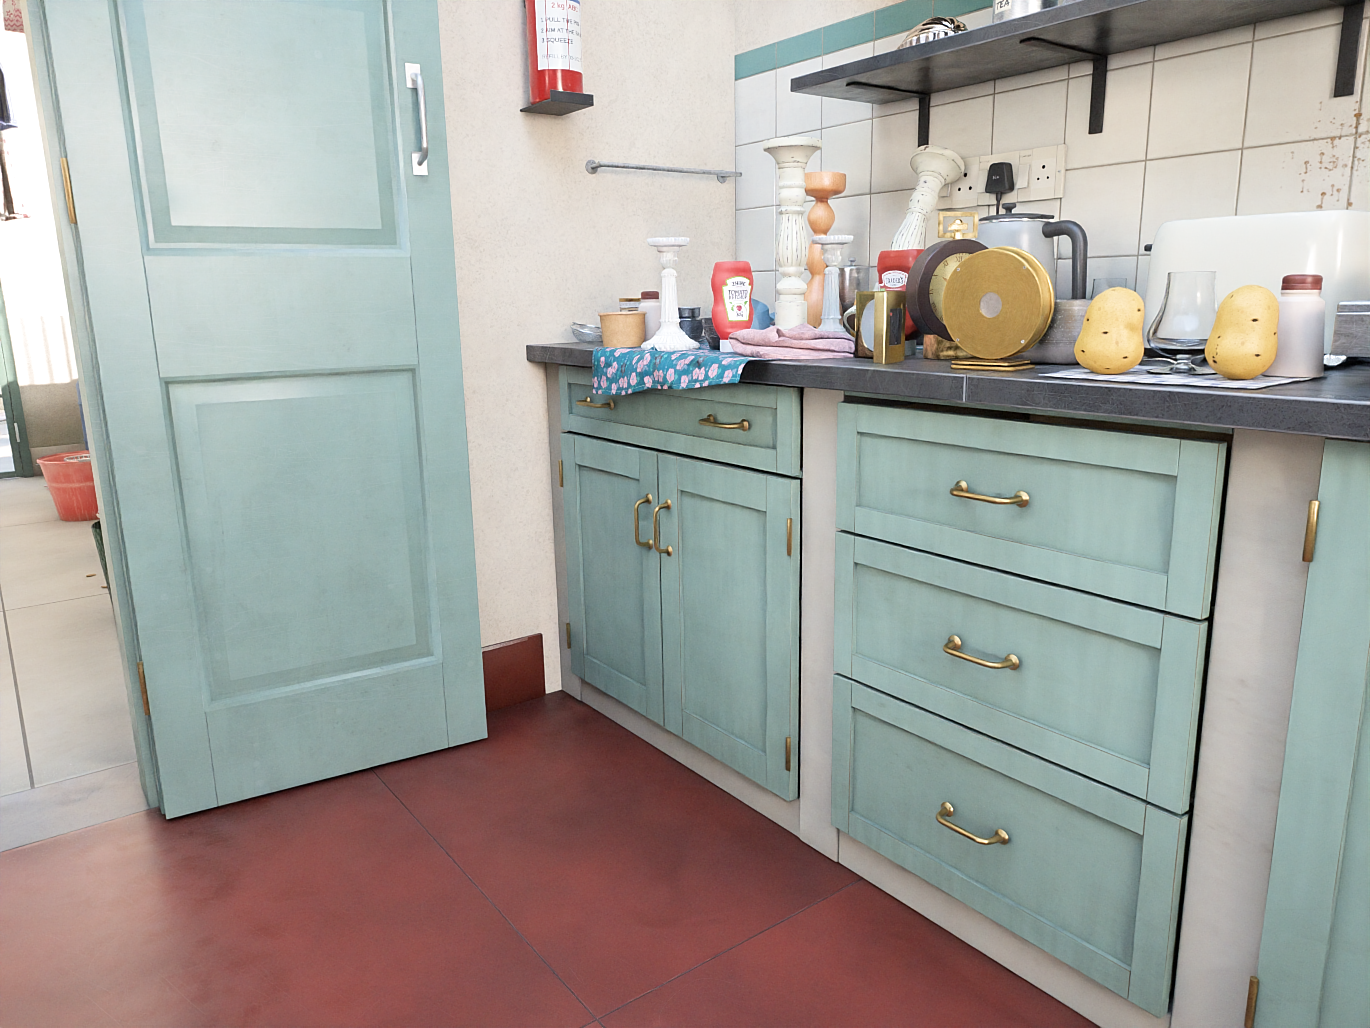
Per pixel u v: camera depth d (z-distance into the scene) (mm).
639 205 2220
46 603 3042
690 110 2261
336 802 1808
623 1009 1272
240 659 1762
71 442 5380
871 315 1469
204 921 1468
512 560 2172
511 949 1393
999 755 1265
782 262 1694
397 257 1776
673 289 1770
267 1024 1257
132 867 1612
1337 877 952
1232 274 1259
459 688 1991
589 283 2175
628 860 1607
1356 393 915
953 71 1684
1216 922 1078
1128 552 1088
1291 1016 1006
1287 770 974
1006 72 1699
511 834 1690
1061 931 1229
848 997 1287
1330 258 1177
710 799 1795
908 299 1428
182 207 1589
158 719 1706
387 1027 1248
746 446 1591
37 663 2534
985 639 1266
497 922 1454
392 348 1800
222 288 1638
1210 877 1076
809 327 1678
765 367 1484
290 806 1797
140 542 1642
